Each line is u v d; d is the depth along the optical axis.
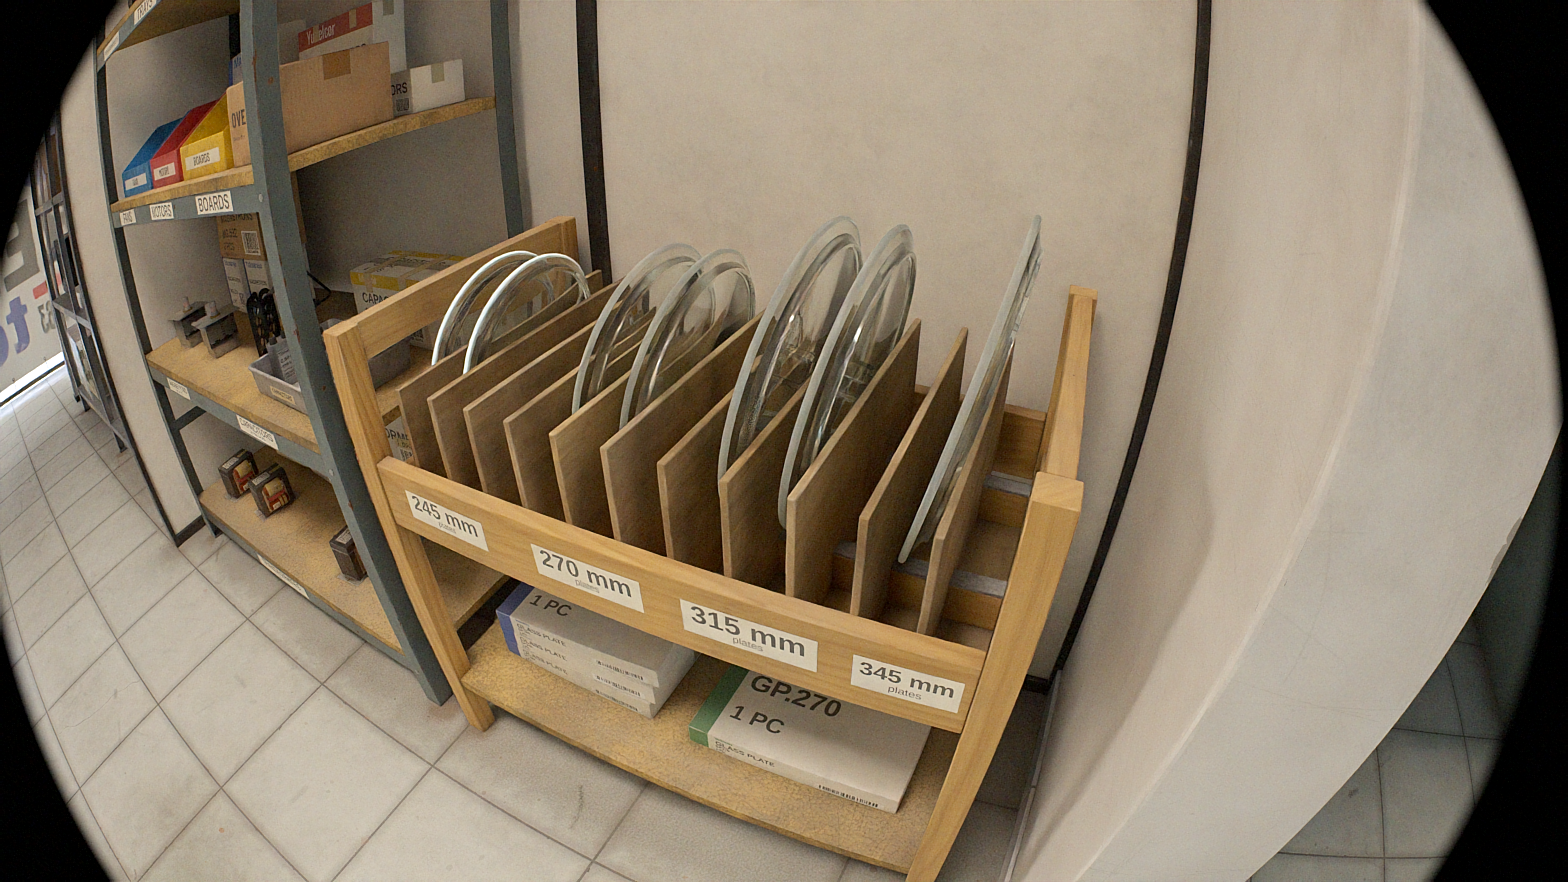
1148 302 0.763
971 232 0.819
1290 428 0.300
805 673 0.618
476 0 0.903
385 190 1.188
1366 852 0.703
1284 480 0.296
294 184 1.168
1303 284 0.299
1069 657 1.037
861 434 0.696
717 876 0.864
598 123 0.938
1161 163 0.674
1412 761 0.819
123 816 0.715
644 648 0.922
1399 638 0.252
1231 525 0.377
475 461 0.709
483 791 0.957
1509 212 0.144
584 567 0.674
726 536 0.604
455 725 1.060
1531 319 0.154
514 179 1.006
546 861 0.865
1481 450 0.193
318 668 1.126
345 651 1.171
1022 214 0.781
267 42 0.538
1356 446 0.230
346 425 0.866
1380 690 0.270
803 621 0.584
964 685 0.547
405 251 1.138
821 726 0.897
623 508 0.660
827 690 0.618
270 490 1.295
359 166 1.188
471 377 0.743
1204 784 0.356
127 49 0.858
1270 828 0.350
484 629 1.253
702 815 0.951
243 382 0.995
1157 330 0.774
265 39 0.533
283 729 0.991
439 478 0.747
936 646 0.554
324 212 1.302
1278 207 0.350
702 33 0.816
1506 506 0.193
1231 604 0.338
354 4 0.990
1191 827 0.379
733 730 0.892
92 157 0.890
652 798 0.974
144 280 1.151
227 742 0.936
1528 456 0.177
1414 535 0.229
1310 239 0.289
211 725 0.957
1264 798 0.341
